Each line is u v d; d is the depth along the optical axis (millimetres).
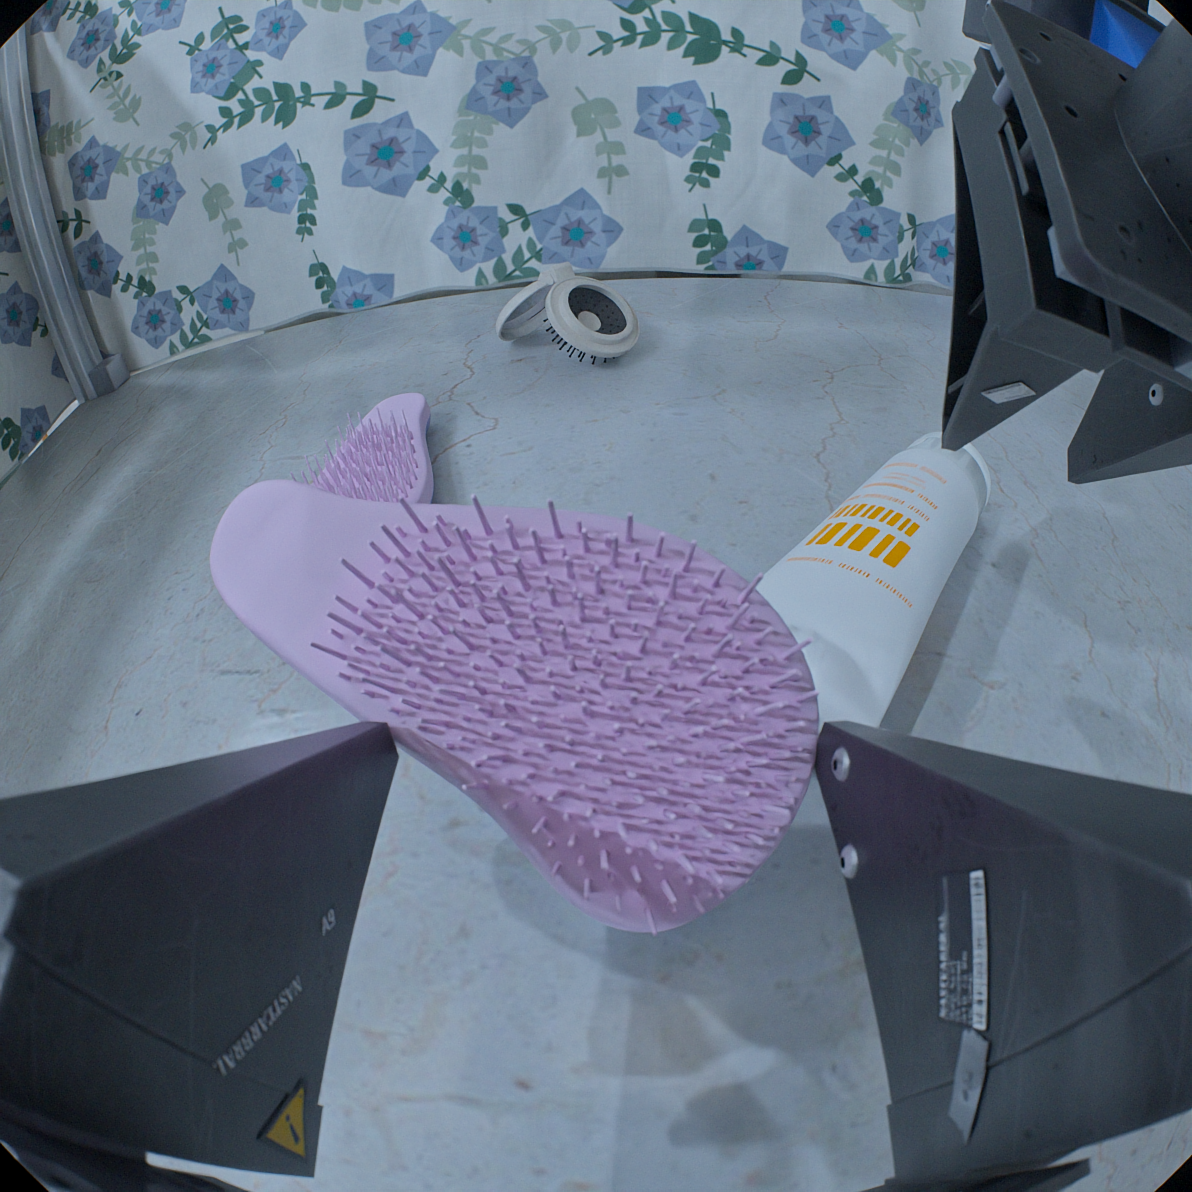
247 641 240
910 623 177
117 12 228
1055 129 52
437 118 418
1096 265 52
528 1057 129
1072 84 51
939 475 212
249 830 61
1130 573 234
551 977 146
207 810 53
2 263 357
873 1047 121
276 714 212
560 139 452
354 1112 114
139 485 352
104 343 528
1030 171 68
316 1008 68
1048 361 91
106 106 313
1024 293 75
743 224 503
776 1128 109
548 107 425
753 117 421
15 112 236
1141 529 257
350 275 516
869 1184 91
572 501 290
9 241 356
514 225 505
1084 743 176
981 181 84
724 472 300
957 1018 51
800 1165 99
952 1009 53
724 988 140
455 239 512
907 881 72
